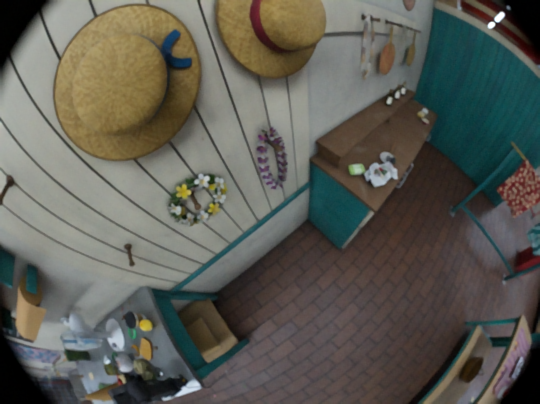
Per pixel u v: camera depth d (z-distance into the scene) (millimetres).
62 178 200
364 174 839
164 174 438
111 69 123
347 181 833
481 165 1240
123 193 369
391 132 976
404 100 1016
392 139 942
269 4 204
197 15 205
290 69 426
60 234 237
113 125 180
